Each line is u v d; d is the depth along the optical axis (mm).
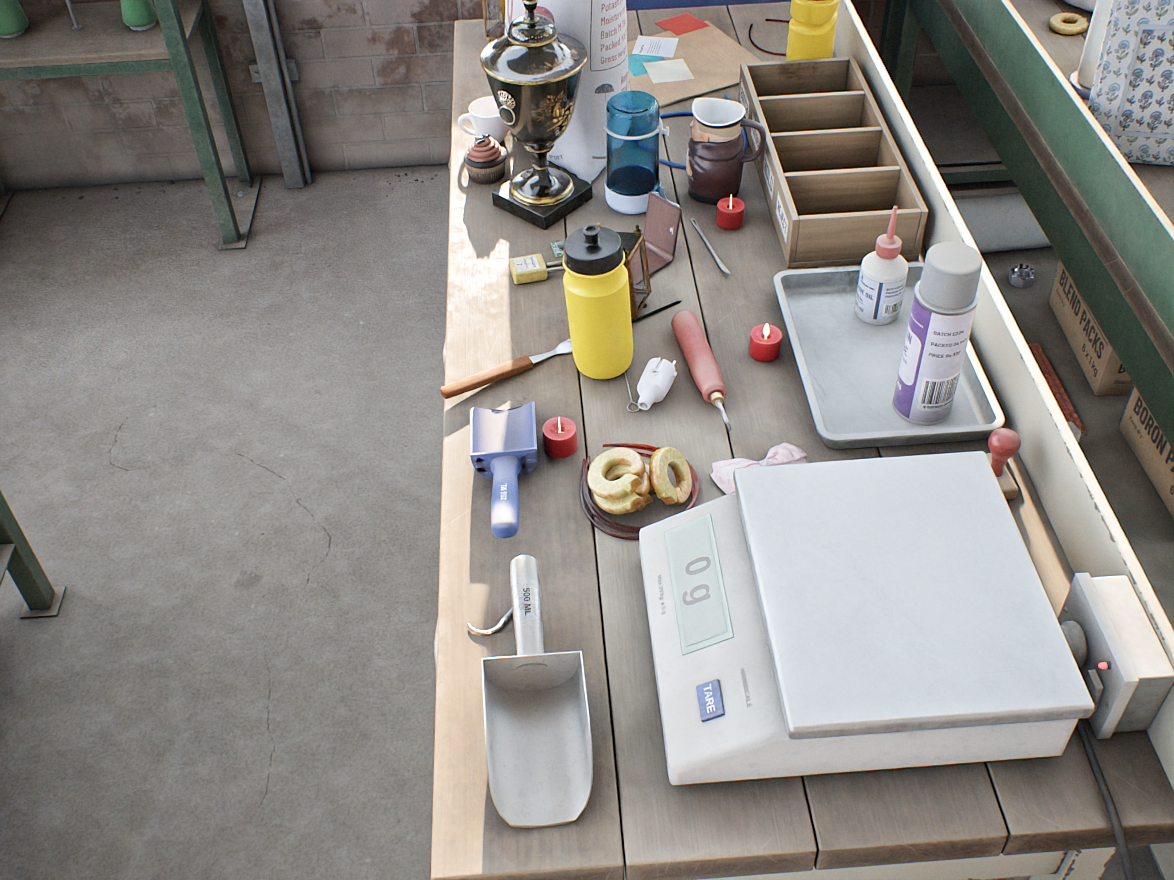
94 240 3194
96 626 2275
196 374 2791
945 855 1046
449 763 1092
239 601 2308
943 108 3181
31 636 2262
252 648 2228
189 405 2715
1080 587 1101
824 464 1200
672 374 1429
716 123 1706
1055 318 2544
